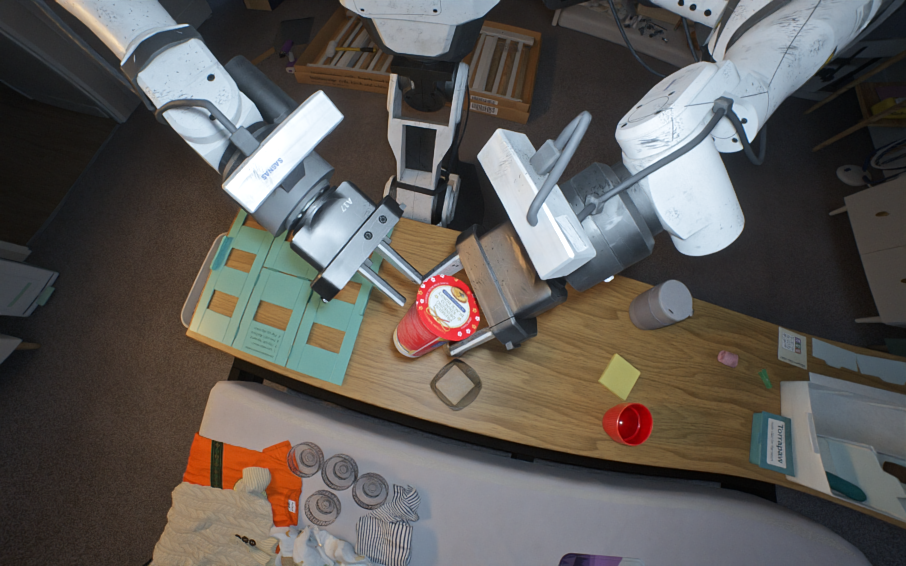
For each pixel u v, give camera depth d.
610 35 2.082
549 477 0.806
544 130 1.824
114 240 1.571
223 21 2.179
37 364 1.345
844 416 0.668
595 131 1.840
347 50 1.863
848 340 1.482
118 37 0.220
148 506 1.174
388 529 0.709
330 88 1.896
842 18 0.203
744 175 1.813
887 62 1.744
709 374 0.705
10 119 1.837
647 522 0.733
